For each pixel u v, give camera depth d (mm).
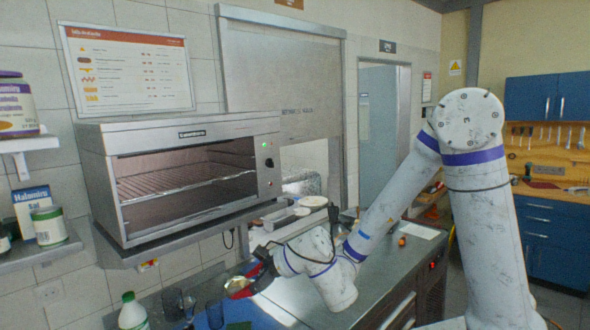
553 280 2575
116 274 1216
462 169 598
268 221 2041
